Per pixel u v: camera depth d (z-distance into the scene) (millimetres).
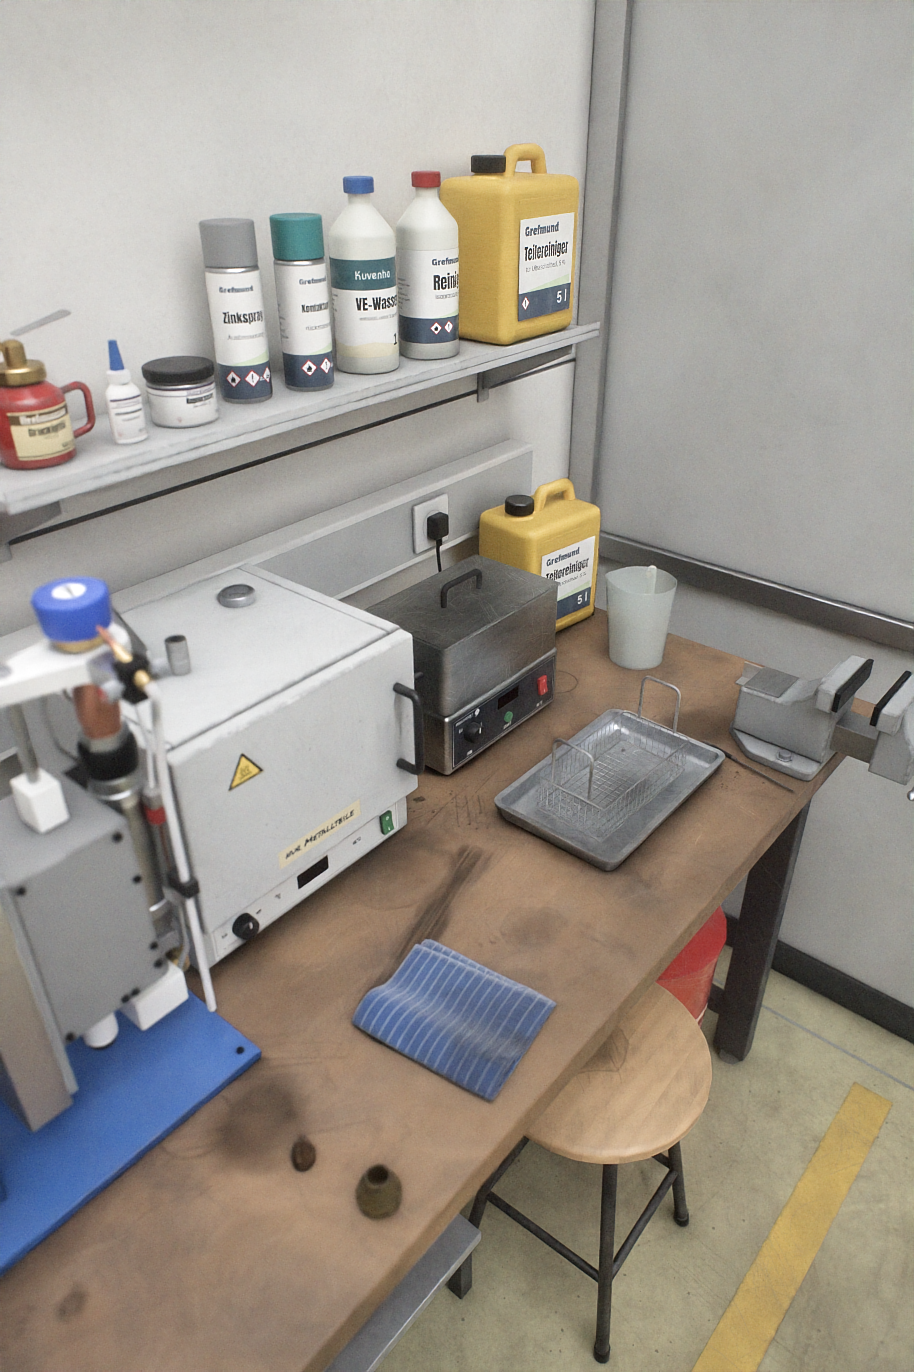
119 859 817
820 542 1752
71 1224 854
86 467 1006
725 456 1803
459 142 1473
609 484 1998
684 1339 1589
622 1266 1688
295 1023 1037
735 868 1242
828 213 1519
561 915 1172
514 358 1438
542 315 1503
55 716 1037
